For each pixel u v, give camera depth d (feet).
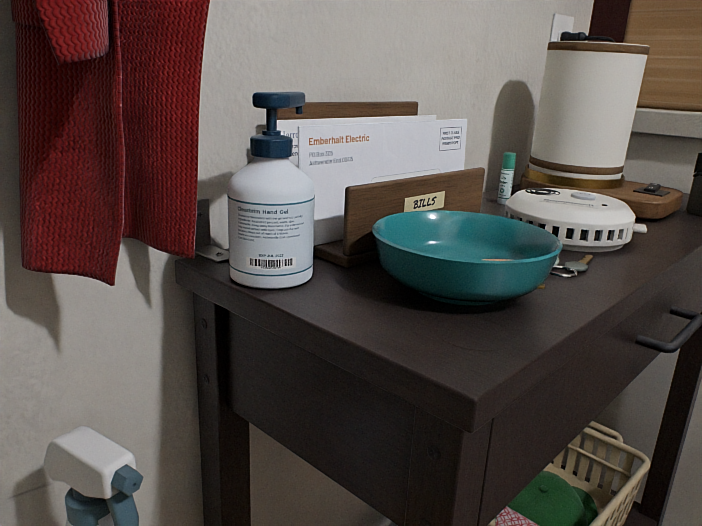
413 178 1.723
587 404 1.643
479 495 1.217
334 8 1.878
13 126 1.291
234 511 1.865
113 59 1.086
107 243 1.250
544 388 1.350
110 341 1.598
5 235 1.335
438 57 2.339
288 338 1.326
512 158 2.449
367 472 1.338
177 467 1.887
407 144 1.885
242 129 1.737
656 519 3.297
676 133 3.020
